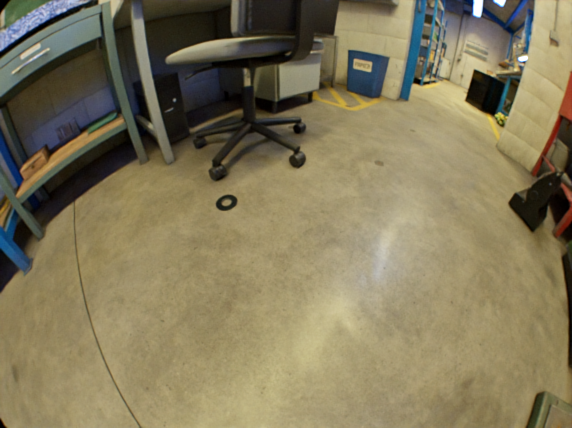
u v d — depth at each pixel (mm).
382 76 1521
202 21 930
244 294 459
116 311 383
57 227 545
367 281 487
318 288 476
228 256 527
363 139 1009
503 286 442
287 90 1123
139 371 298
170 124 886
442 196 726
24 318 248
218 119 1174
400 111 1448
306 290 472
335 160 851
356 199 690
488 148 1200
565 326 268
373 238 579
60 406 142
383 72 1493
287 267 512
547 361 225
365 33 1457
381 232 595
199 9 792
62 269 424
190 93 1264
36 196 628
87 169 855
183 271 487
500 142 1189
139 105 918
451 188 768
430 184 775
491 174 907
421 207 675
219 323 406
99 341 316
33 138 495
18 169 437
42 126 521
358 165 834
